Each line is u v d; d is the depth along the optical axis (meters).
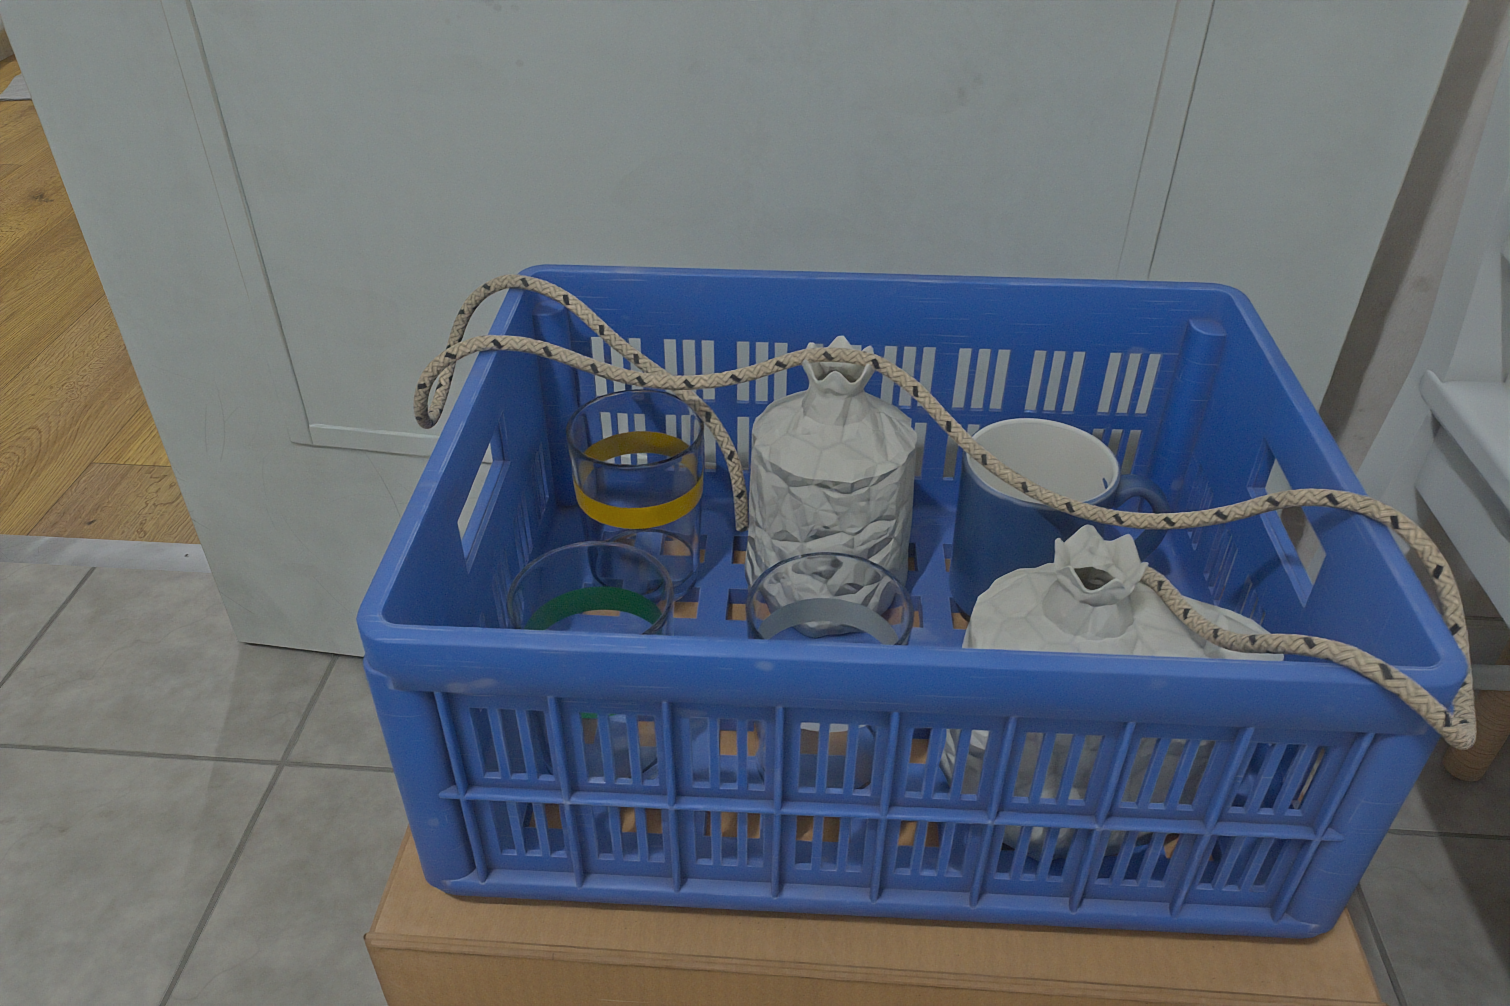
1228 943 0.504
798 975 0.493
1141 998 0.485
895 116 0.702
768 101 0.709
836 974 0.493
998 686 0.407
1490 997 0.840
